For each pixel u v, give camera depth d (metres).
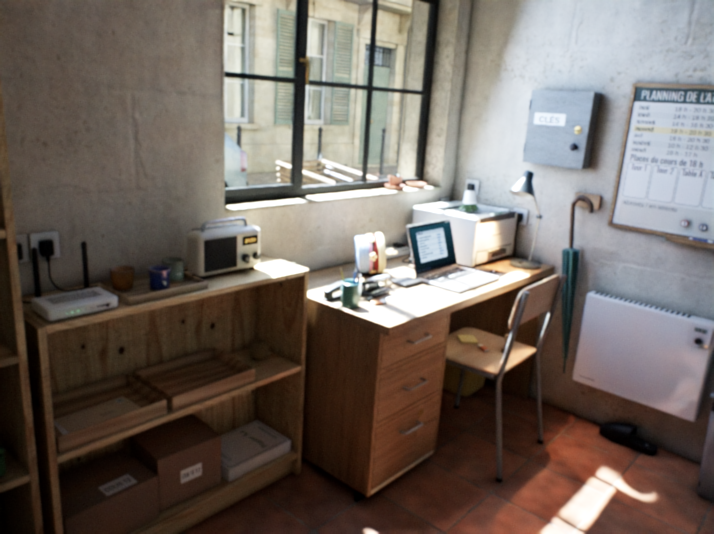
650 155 2.597
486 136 3.123
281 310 2.303
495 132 3.086
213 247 1.967
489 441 2.743
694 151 2.482
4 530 1.837
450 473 2.483
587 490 2.428
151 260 2.016
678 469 2.617
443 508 2.262
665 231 2.606
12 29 1.563
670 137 2.533
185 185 2.051
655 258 2.664
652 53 2.540
